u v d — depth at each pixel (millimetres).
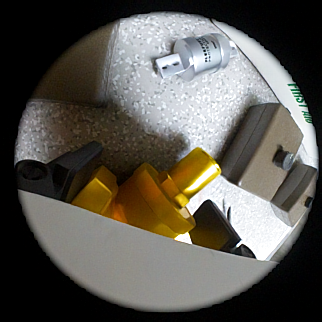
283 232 222
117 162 109
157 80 98
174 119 110
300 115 121
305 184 141
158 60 80
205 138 122
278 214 170
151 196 69
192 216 100
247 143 107
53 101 63
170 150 117
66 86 57
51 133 90
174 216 68
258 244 205
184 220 70
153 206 68
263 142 96
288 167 99
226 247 70
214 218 86
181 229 72
